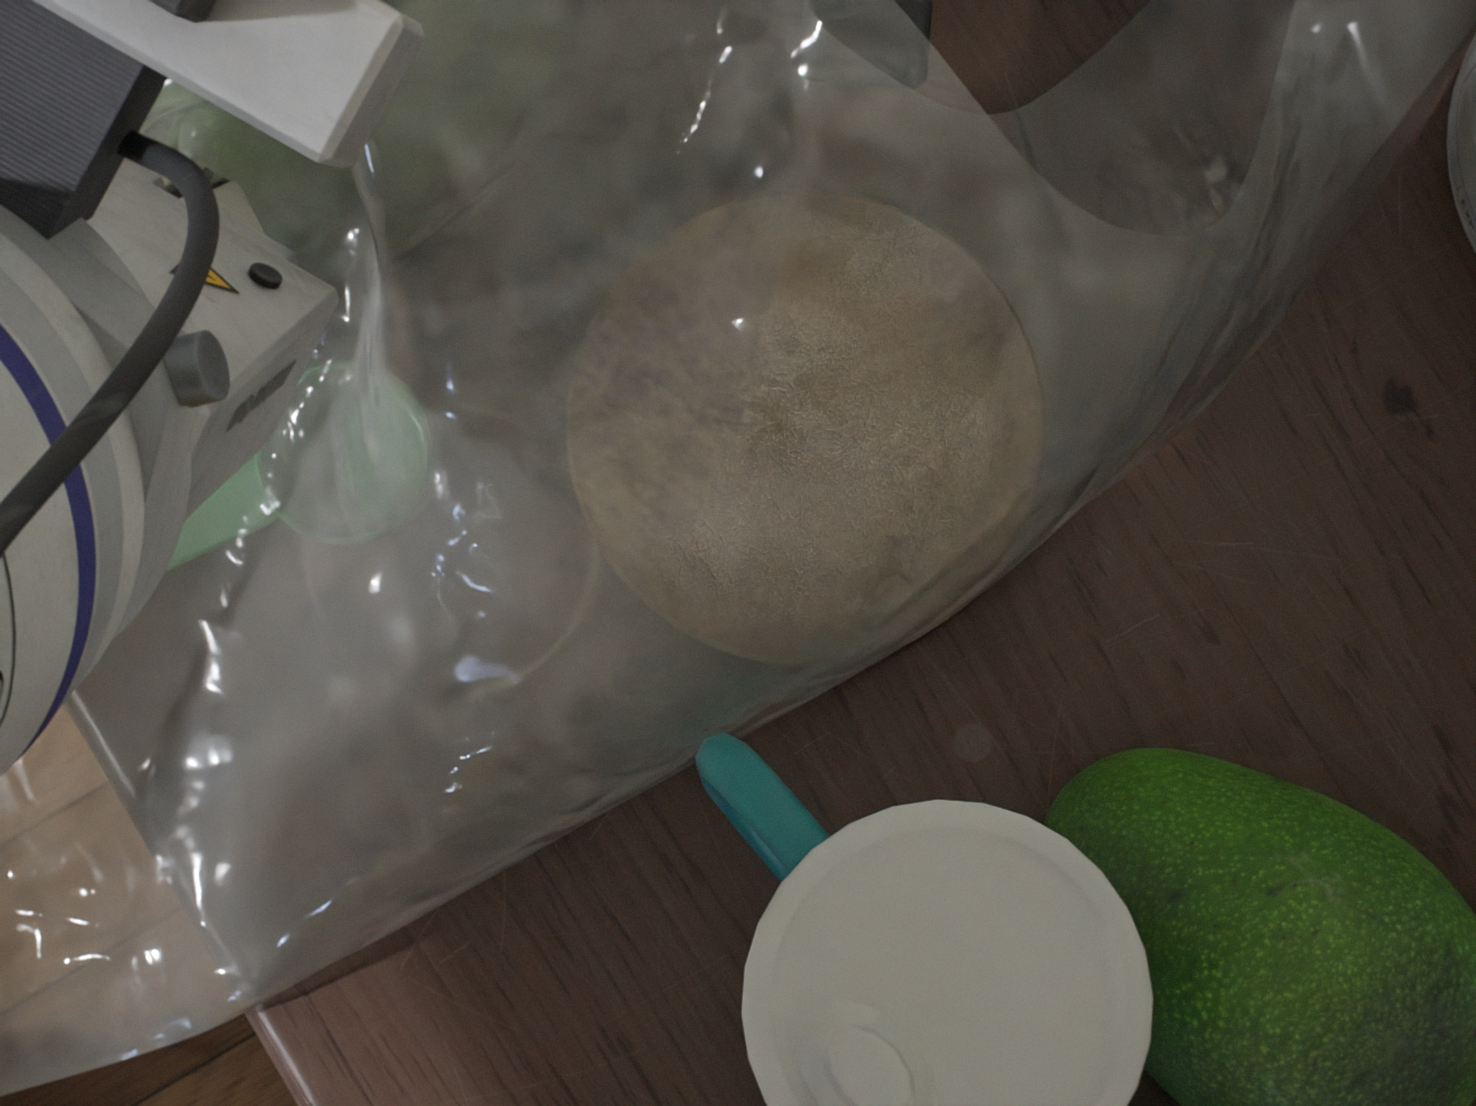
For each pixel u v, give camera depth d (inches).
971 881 31.92
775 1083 31.64
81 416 23.19
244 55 25.11
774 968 31.76
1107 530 35.74
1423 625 35.64
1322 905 32.67
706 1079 35.11
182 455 26.32
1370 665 35.60
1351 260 36.06
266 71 25.11
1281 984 32.50
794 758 35.47
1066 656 35.60
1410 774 35.47
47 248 25.81
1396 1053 32.49
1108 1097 31.63
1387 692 35.57
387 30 25.05
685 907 35.30
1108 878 33.47
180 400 25.74
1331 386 35.91
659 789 35.43
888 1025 31.62
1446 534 35.75
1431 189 36.15
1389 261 36.06
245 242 30.14
